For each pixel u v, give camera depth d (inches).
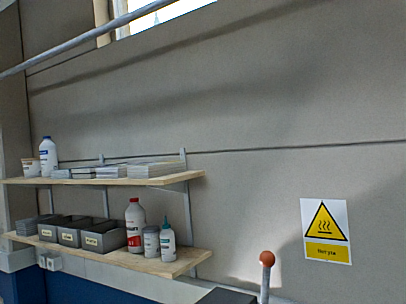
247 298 40.21
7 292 79.79
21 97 81.92
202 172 49.58
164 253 46.66
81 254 54.84
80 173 54.54
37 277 82.14
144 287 57.34
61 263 73.59
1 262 77.91
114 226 62.13
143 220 52.50
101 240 52.60
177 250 51.48
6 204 77.62
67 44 52.33
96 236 53.44
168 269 43.99
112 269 62.56
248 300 39.69
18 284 78.34
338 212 39.15
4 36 79.56
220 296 41.34
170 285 53.45
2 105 78.12
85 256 54.16
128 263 47.67
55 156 68.47
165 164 47.63
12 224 78.15
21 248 79.47
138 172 46.34
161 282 54.68
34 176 70.99
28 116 83.20
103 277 64.48
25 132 82.14
